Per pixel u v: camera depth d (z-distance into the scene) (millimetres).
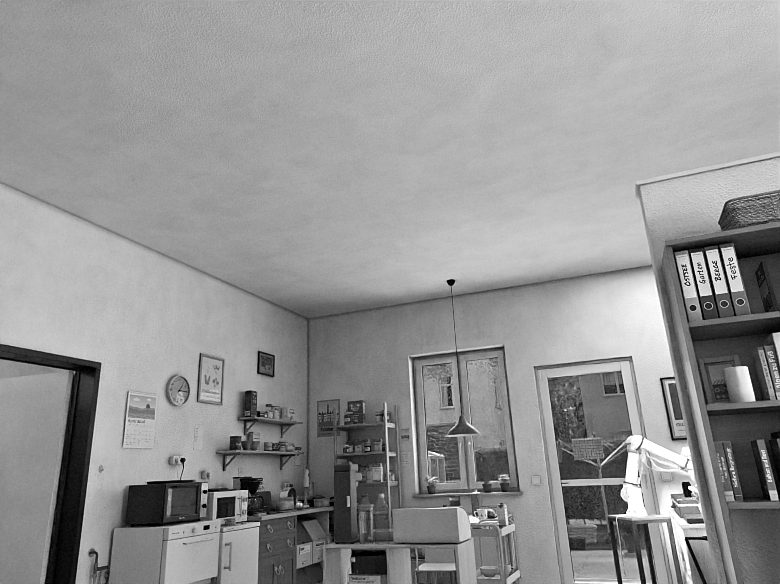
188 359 5074
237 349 5754
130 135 3273
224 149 3451
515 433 5868
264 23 2517
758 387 2077
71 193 3885
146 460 4465
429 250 5161
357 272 5634
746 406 1833
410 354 6540
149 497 4080
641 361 5607
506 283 6177
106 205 4070
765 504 1747
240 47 2649
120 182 3772
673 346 2241
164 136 3296
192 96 2968
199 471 4986
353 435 6533
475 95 3061
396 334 6674
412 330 6612
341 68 2813
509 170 3844
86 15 2436
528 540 5553
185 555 3979
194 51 2661
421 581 5823
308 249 5012
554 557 5429
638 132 3476
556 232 4896
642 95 3129
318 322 7120
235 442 5241
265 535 4899
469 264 5558
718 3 2529
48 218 3998
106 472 4113
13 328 3643
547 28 2621
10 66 2708
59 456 4021
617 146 3617
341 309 6855
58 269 4007
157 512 4020
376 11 2479
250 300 6096
